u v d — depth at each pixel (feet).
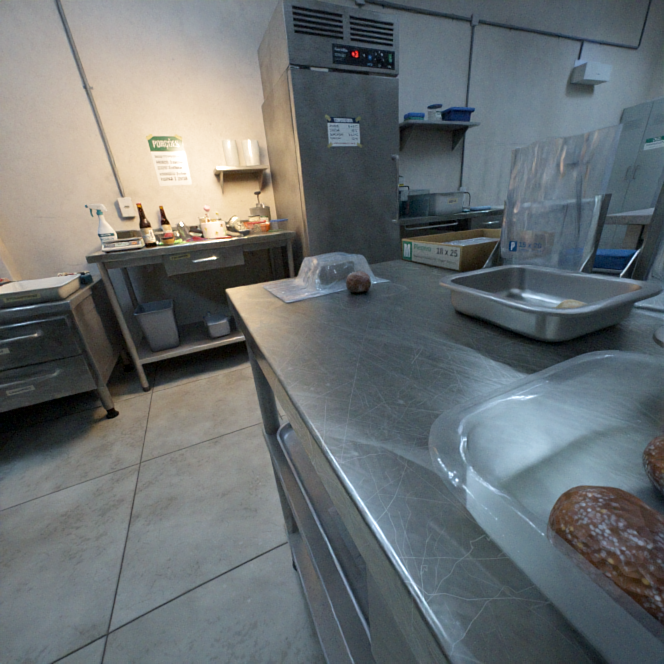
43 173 6.098
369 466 0.570
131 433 5.158
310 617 2.654
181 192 7.150
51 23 5.562
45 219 6.319
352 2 7.382
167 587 2.959
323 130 5.801
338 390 0.813
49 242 6.457
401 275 1.977
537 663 0.319
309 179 5.987
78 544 3.436
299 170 5.929
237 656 2.467
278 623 2.634
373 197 6.675
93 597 2.943
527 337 1.014
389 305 1.433
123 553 3.304
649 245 1.304
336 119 5.834
